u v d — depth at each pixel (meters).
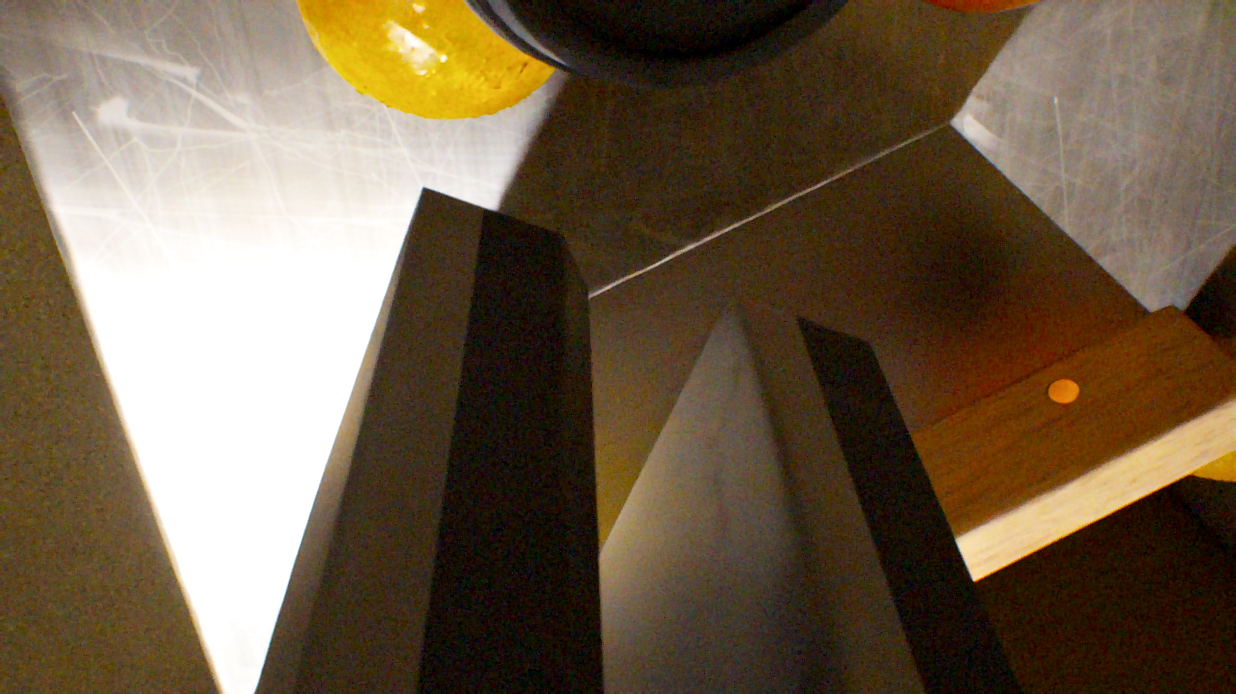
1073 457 0.266
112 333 0.312
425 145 0.310
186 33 0.277
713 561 0.059
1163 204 0.402
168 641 1.650
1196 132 0.389
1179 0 0.358
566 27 0.180
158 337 0.316
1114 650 0.868
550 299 0.060
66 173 0.286
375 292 0.329
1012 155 0.371
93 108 0.279
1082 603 0.897
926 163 0.348
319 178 0.306
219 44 0.280
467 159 0.315
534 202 0.329
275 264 0.315
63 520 1.492
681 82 0.191
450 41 0.244
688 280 0.344
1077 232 0.397
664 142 0.331
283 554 0.369
